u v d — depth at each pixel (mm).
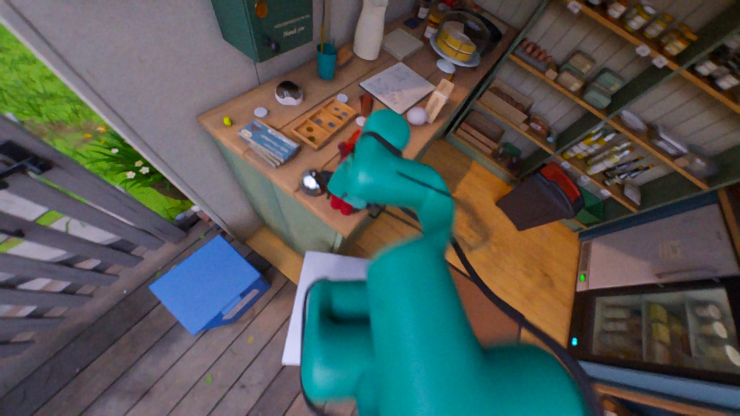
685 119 1372
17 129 523
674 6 1121
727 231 1173
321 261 708
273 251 1356
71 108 1730
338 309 377
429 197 306
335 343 300
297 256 1377
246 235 1312
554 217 1598
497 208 1964
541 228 1990
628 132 1358
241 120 647
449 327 152
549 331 1567
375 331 174
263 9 465
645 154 1606
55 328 977
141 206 926
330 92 791
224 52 574
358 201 488
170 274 835
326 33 815
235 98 677
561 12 1369
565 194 1493
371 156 278
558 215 1568
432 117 826
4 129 506
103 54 399
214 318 819
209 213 919
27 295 765
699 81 1067
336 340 304
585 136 1616
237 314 1074
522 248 1836
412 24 1150
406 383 136
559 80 1401
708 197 1341
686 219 1383
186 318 790
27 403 861
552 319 1615
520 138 2041
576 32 1391
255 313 1195
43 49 339
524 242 1870
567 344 1557
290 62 774
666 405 1056
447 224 237
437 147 2120
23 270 711
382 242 1556
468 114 2081
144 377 983
